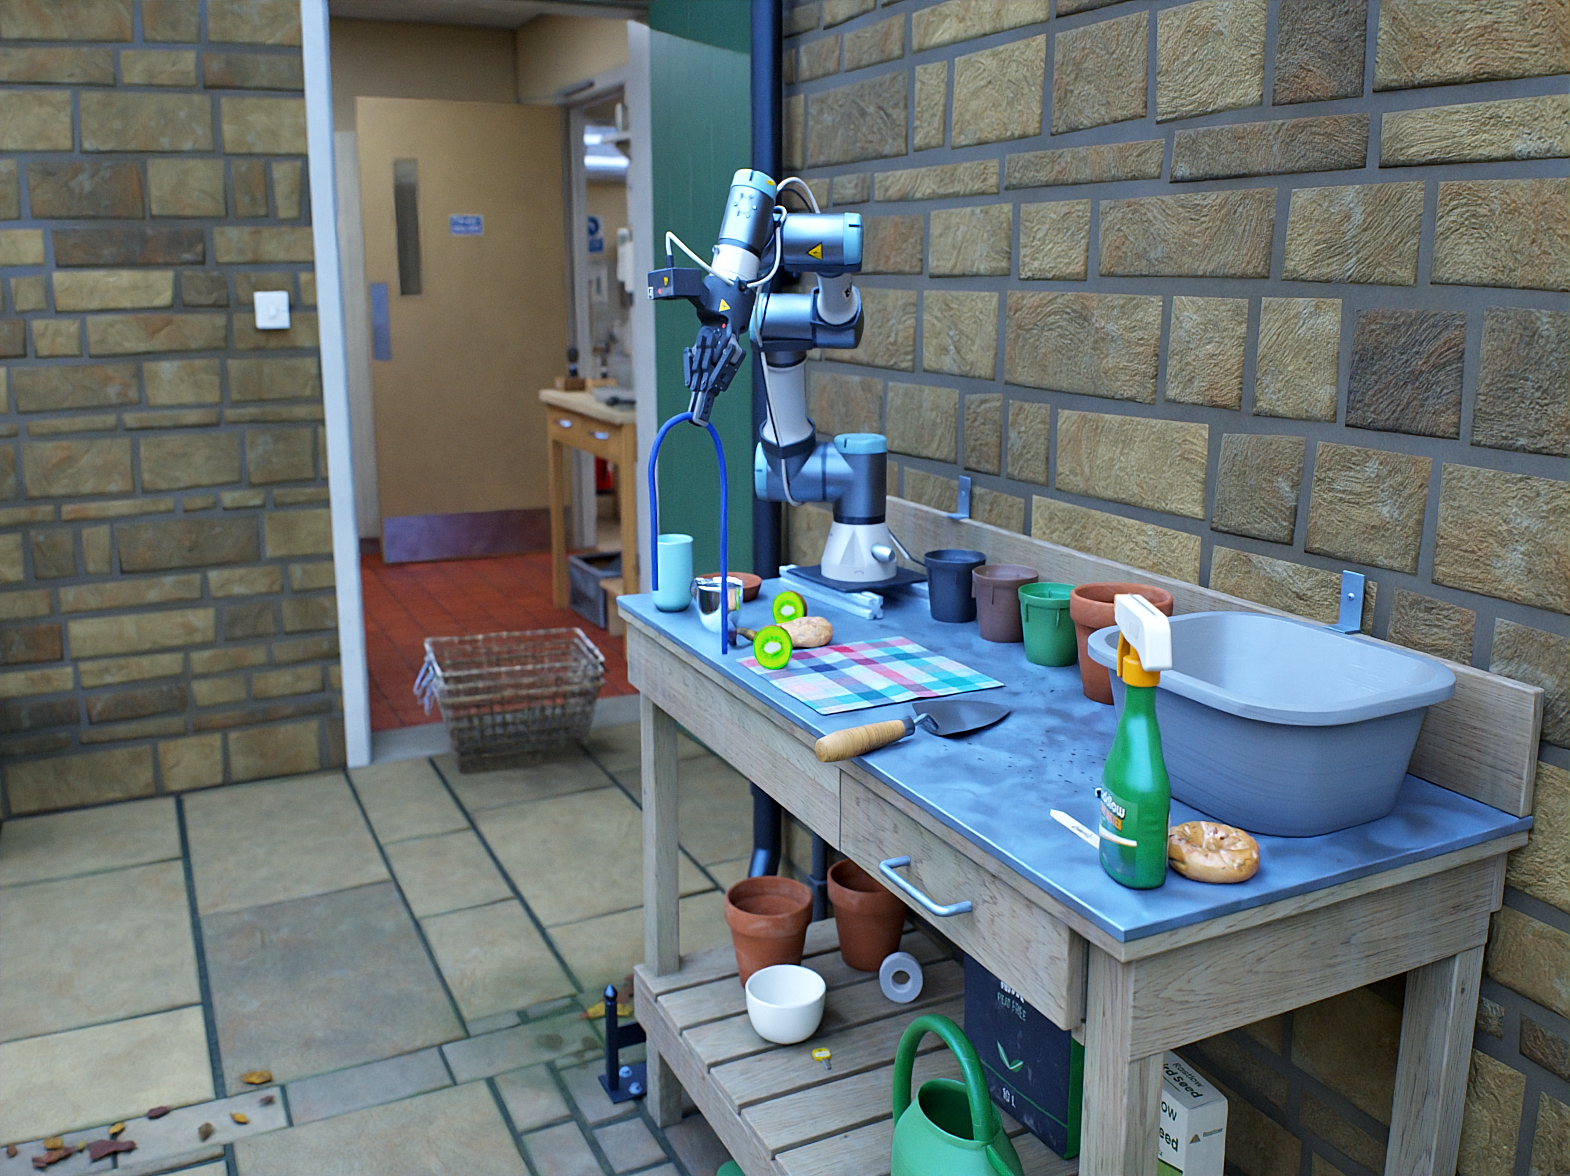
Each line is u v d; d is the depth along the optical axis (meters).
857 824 1.592
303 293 3.860
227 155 3.713
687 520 4.244
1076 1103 1.876
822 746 1.521
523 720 4.383
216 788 4.031
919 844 1.466
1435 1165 1.453
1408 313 1.478
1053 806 1.410
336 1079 2.581
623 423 5.039
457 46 7.353
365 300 6.918
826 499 2.249
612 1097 2.506
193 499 3.825
